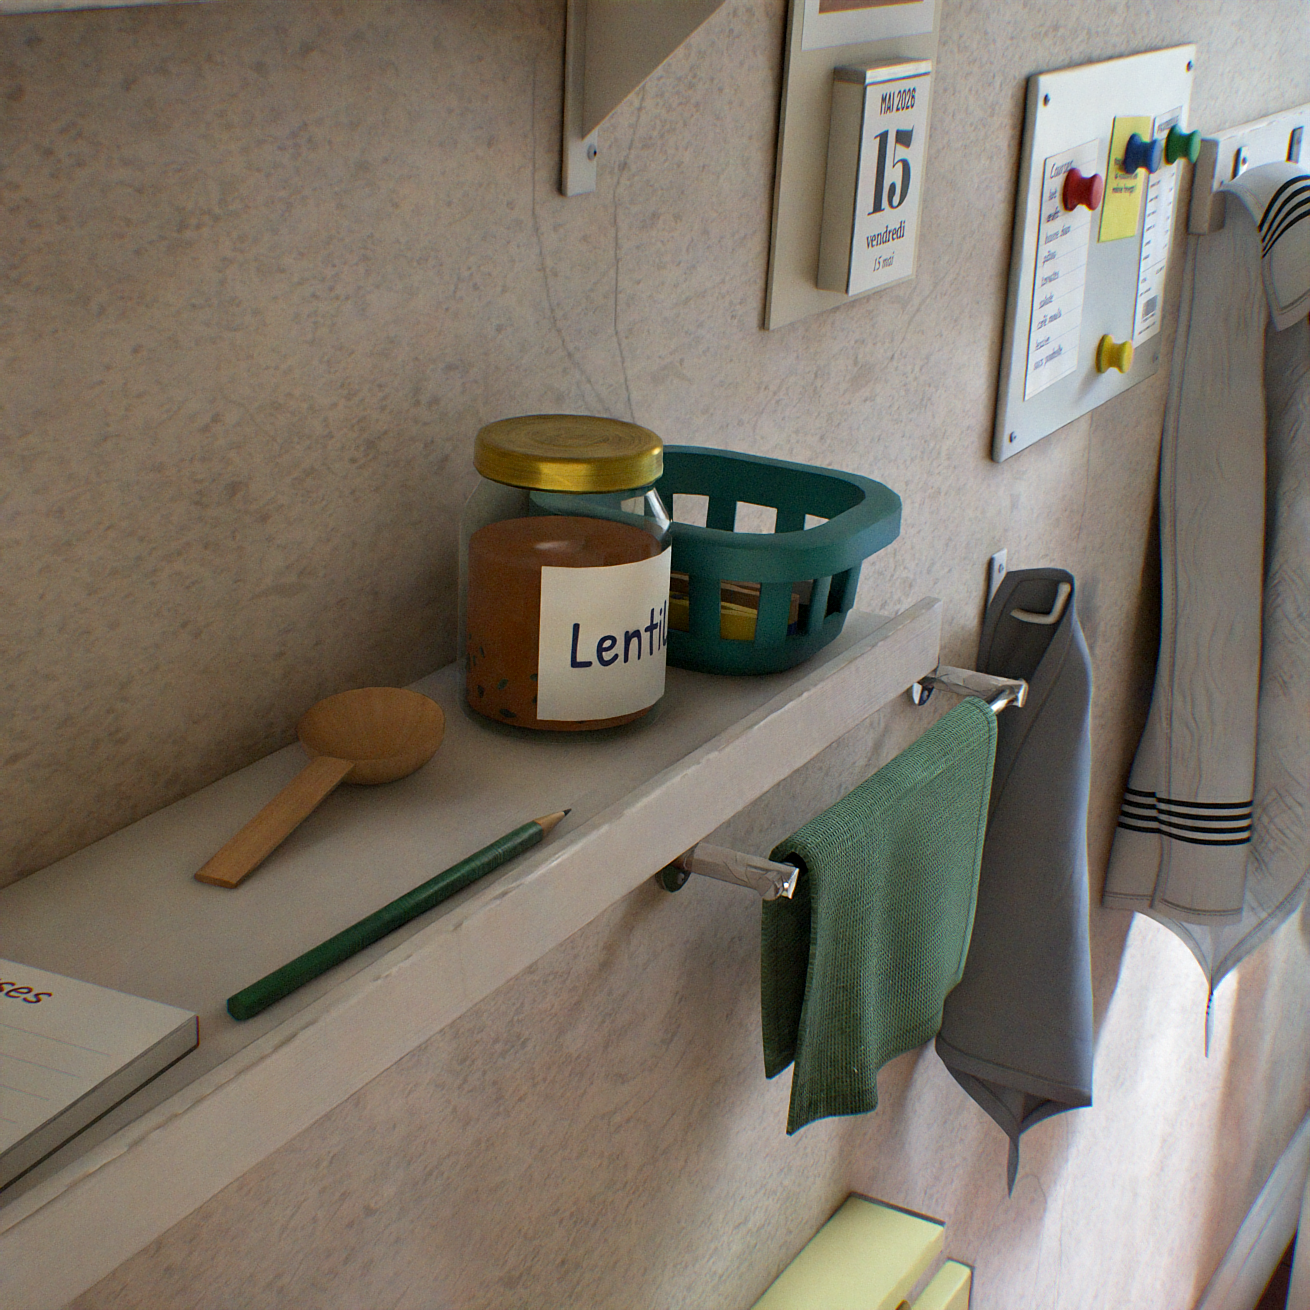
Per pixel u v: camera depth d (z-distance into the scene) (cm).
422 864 72.0
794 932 113.5
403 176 80.2
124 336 69.4
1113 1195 204.5
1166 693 173.5
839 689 87.1
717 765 78.8
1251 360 168.1
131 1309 79.5
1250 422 169.1
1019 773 144.0
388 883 70.7
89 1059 58.2
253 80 72.2
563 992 103.2
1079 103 137.3
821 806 125.9
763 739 81.8
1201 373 169.8
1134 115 146.7
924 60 112.6
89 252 67.3
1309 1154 284.2
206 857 71.8
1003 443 137.6
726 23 98.6
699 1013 116.9
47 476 67.6
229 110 71.5
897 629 91.4
